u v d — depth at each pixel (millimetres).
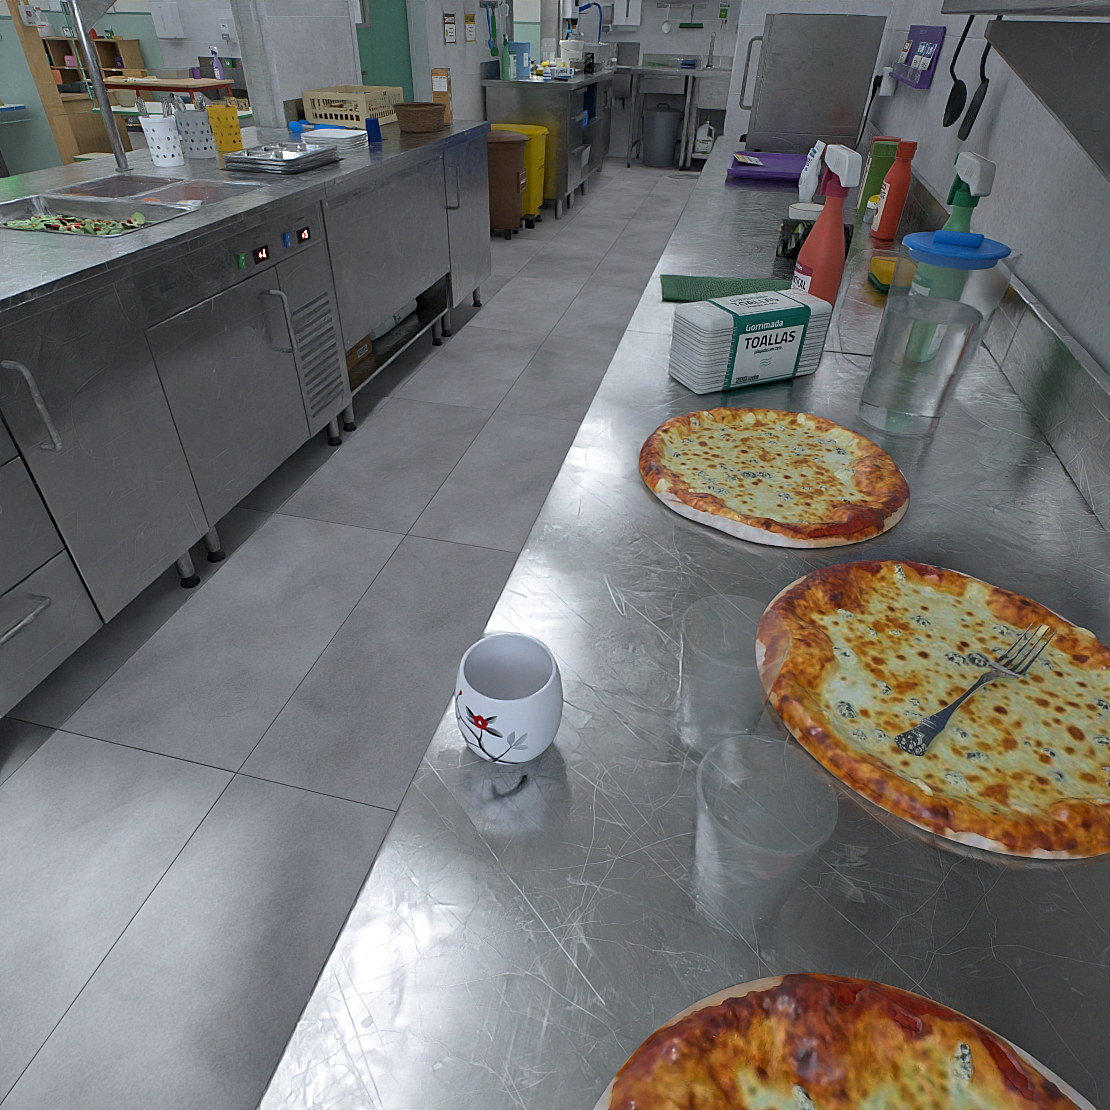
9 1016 1139
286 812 1436
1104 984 391
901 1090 343
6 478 1344
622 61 7602
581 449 860
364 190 2438
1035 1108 332
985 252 781
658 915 416
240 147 2596
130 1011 1147
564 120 5163
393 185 2632
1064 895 430
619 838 455
